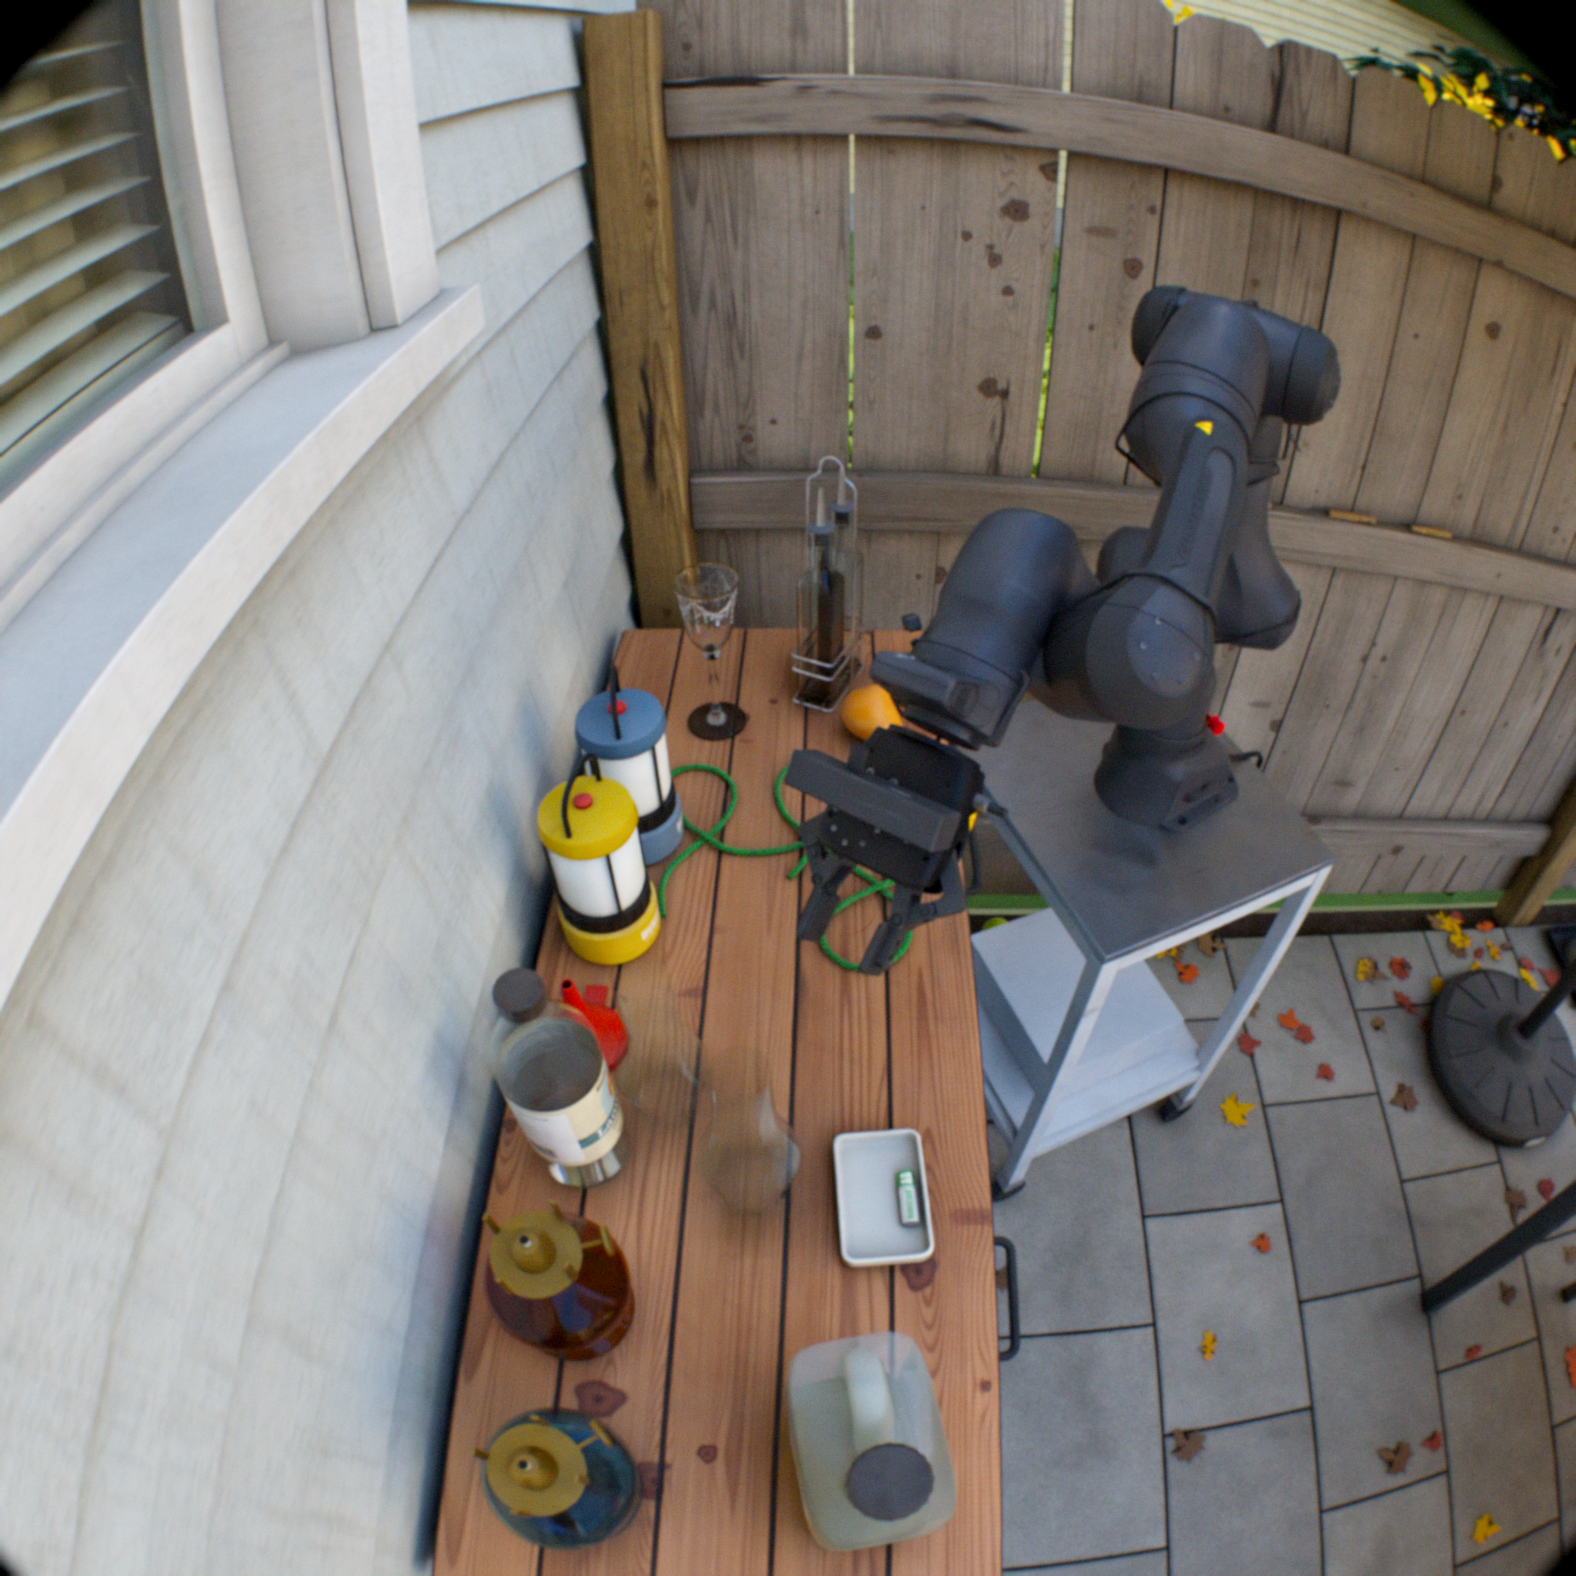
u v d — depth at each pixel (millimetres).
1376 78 825
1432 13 928
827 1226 770
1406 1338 1358
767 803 1116
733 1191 795
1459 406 1190
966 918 995
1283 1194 1619
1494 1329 1321
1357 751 1758
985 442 1369
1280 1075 1805
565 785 890
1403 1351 1340
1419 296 1070
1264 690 1669
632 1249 757
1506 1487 1071
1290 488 1363
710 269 1189
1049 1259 1580
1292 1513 1165
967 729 691
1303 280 1100
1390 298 1086
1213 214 1054
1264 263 1094
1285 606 978
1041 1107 1384
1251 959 2016
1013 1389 1413
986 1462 617
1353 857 1990
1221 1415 1328
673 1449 634
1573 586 1350
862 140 1038
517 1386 666
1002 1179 1606
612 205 1043
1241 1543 1145
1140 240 1104
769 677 1276
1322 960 2001
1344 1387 1318
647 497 1370
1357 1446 1228
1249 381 669
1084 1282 1542
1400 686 1627
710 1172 807
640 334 1182
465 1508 586
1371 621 1528
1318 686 1649
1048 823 1255
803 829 754
